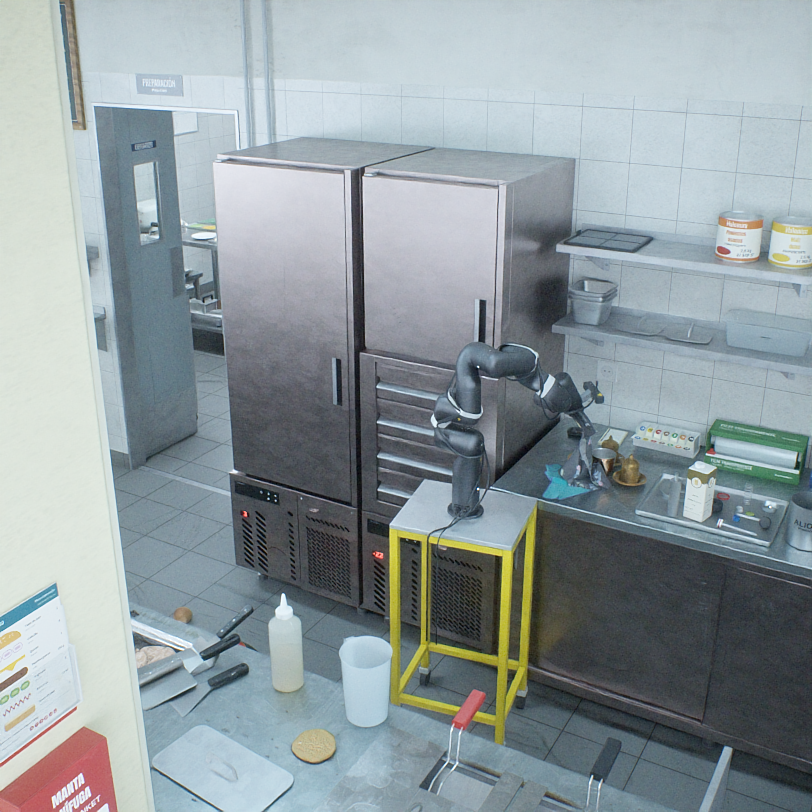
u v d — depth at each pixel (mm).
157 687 2579
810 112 3369
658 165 3694
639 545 3428
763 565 3180
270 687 2593
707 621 3386
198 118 8683
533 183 3521
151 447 5935
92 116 5060
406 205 3538
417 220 3535
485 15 3849
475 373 3254
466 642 4041
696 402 3915
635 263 3861
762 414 3794
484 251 3439
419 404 3796
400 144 4213
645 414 4042
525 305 3663
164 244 5713
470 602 3968
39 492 1366
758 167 3514
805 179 3446
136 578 4716
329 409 4021
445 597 4076
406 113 4157
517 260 3520
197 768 2307
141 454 5829
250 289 4031
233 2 4417
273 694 2567
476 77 3950
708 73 3500
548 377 3358
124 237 5432
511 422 3753
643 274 3859
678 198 3695
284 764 2330
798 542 3198
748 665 3328
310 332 3944
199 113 8700
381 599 4209
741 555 3209
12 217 1244
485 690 3948
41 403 1341
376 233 3640
